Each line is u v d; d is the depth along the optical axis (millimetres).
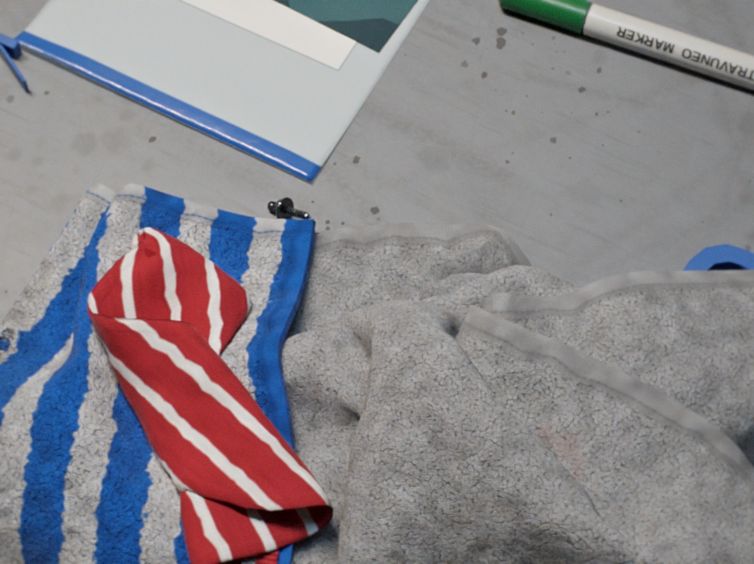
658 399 671
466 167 800
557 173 799
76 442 701
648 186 796
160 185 795
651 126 811
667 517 646
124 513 694
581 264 776
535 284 735
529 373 675
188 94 818
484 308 698
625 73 826
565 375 674
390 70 826
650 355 684
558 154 804
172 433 702
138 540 691
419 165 801
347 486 681
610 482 658
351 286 766
